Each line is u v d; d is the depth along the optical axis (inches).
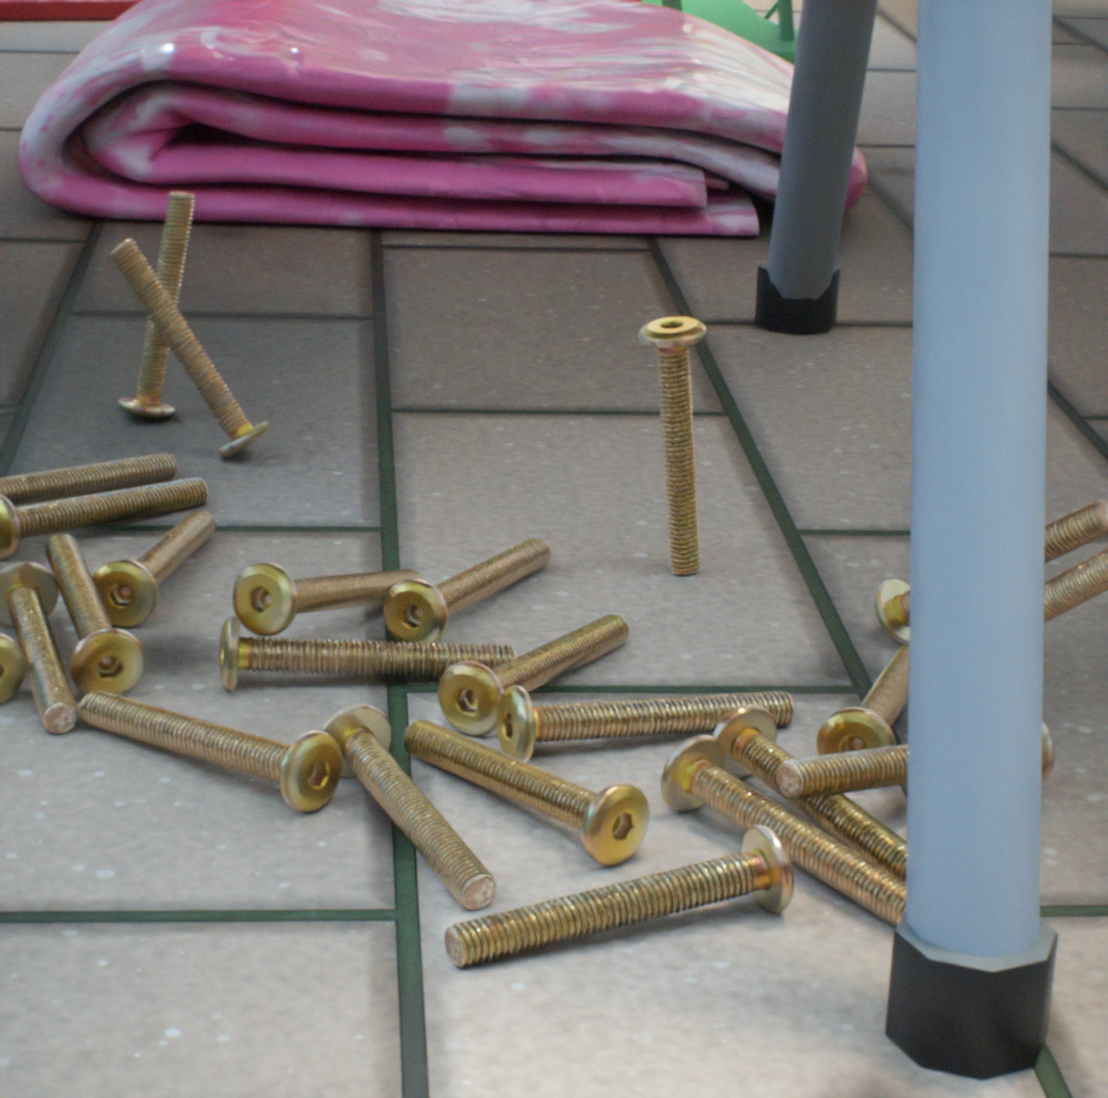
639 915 17.74
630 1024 16.74
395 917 18.00
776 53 50.77
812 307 32.89
